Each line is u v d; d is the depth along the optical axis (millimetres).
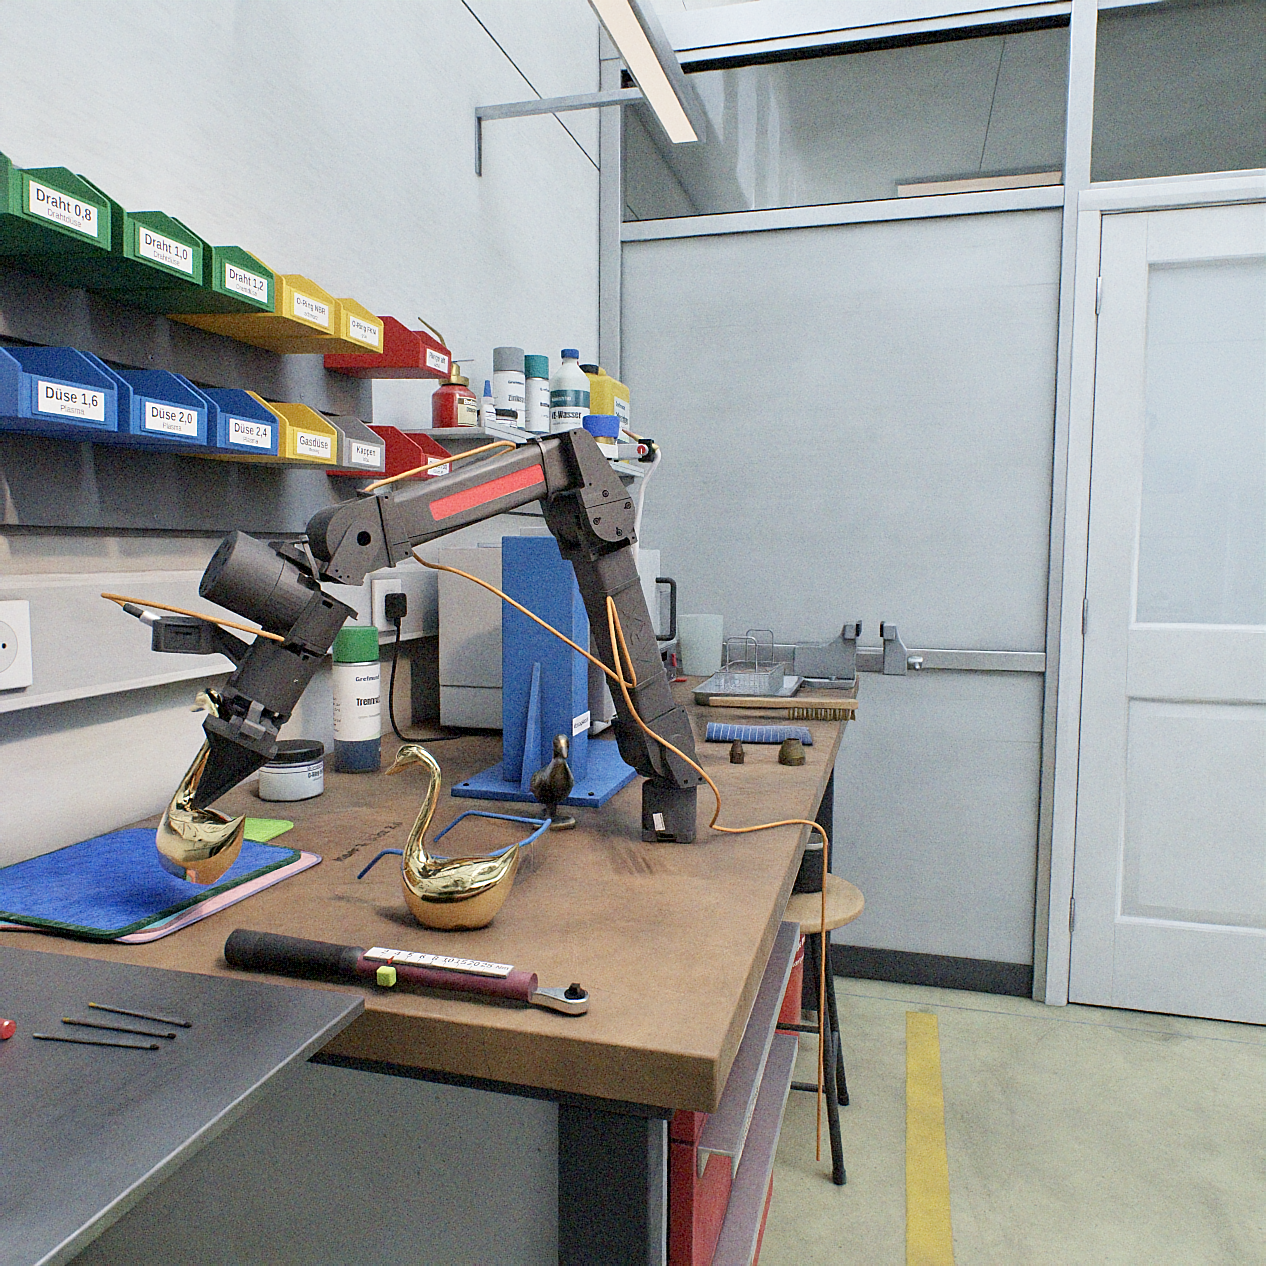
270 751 799
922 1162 1972
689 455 2841
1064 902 2633
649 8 1581
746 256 2755
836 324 2705
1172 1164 1971
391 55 1698
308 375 1455
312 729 1525
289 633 816
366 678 1393
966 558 2663
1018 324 2584
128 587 1085
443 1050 675
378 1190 827
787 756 1464
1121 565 2546
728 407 2801
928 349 2647
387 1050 687
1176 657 2529
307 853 1017
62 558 1064
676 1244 781
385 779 1363
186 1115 468
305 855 1011
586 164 2717
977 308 2607
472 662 1663
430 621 1779
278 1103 847
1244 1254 1720
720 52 2717
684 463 2847
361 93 1610
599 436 1496
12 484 979
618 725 1070
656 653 1040
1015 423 2604
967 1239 1753
